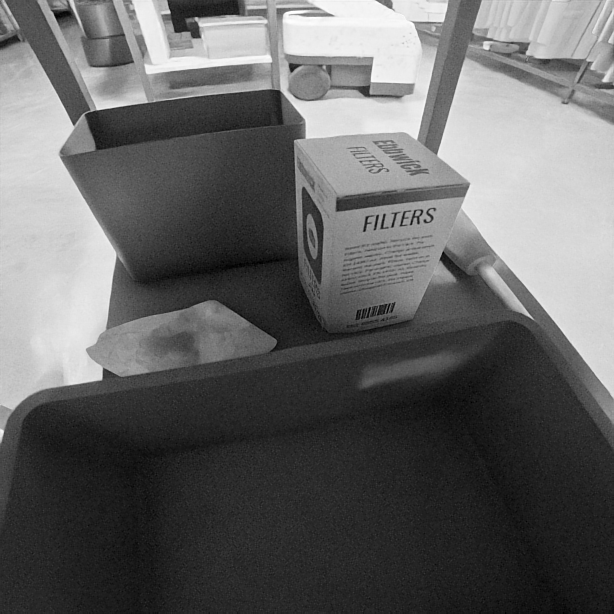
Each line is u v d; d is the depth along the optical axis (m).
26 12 0.343
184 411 0.278
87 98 0.443
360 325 0.453
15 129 1.443
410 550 0.293
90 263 0.802
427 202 0.293
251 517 0.315
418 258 0.361
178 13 2.551
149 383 0.237
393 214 0.296
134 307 0.493
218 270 0.541
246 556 0.291
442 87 0.533
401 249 0.342
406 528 0.307
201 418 0.297
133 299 0.503
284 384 0.274
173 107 0.449
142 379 0.238
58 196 1.014
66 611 0.191
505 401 0.305
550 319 0.478
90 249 0.837
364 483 0.337
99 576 0.228
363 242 0.319
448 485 0.333
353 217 0.288
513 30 1.734
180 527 0.307
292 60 1.387
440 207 0.302
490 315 0.275
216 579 0.277
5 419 0.412
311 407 0.327
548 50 1.625
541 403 0.261
